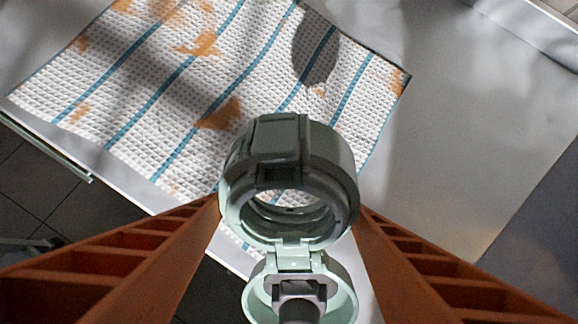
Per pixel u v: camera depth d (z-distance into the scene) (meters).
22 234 1.089
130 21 0.397
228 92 0.391
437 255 0.106
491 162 0.417
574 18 0.436
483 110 0.438
